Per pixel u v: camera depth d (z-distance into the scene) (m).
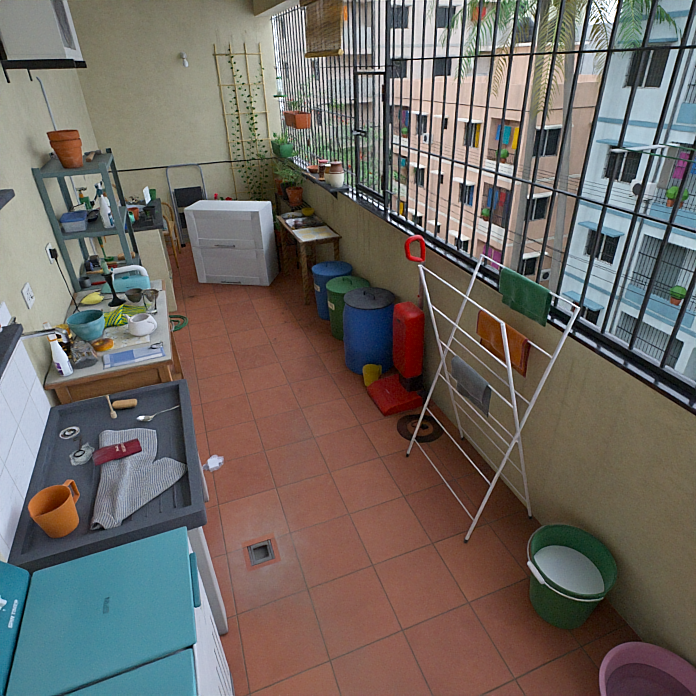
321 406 3.079
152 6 4.874
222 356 3.648
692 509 1.484
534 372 2.072
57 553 1.391
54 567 1.178
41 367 2.009
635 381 1.587
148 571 1.162
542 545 1.933
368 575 2.053
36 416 1.819
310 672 1.731
